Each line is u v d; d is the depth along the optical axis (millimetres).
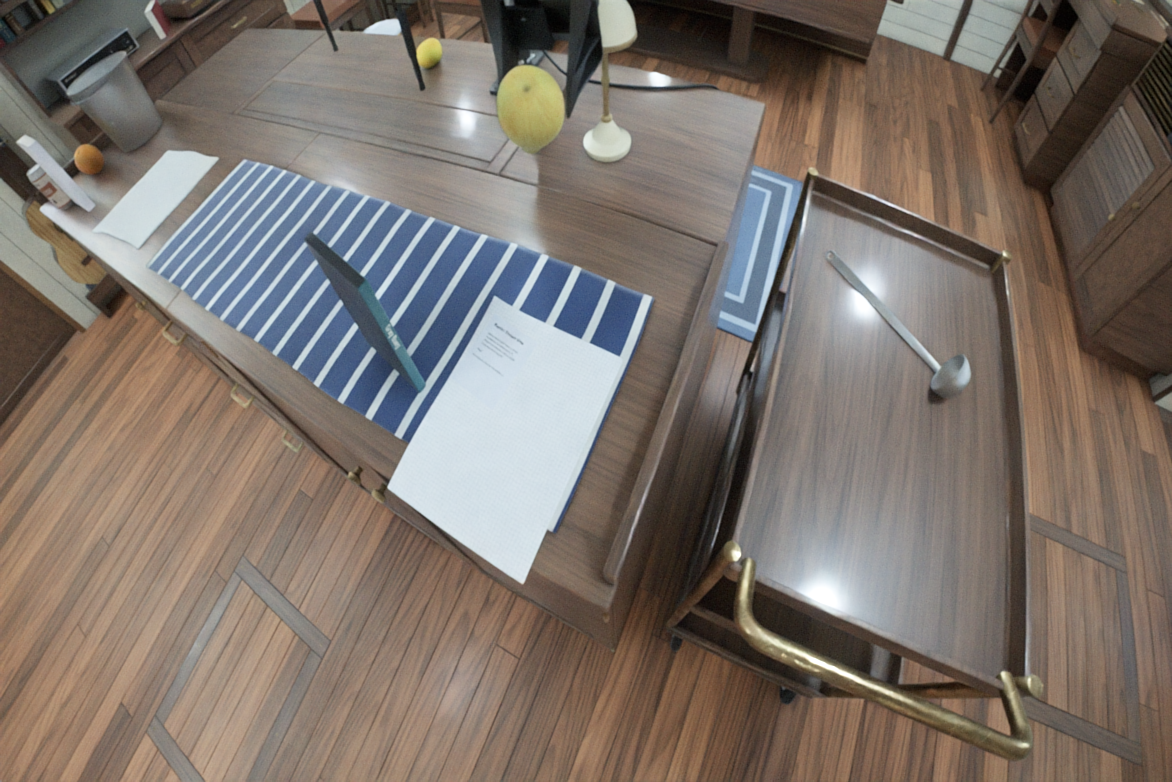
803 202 842
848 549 545
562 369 613
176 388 1733
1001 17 2430
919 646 453
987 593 499
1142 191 1327
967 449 591
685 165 800
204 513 1460
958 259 761
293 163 904
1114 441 1388
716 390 1597
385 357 616
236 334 684
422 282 701
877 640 478
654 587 1312
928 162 2167
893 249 776
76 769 1051
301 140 947
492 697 1189
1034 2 2279
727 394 1587
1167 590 1126
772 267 1834
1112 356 1516
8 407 1703
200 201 882
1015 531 517
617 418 580
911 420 619
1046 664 1089
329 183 852
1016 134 2169
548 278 686
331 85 1062
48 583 1333
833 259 758
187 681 1192
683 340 628
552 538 516
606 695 1183
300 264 745
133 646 1237
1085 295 1564
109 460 1580
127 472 1550
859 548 544
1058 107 1801
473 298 679
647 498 507
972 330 686
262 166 910
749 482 560
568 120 883
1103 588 1161
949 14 2584
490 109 923
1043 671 1082
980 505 552
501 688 1200
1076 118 1734
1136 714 985
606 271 690
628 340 628
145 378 1774
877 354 674
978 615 489
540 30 430
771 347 1046
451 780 1089
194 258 785
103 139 1083
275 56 1216
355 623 1286
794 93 2470
